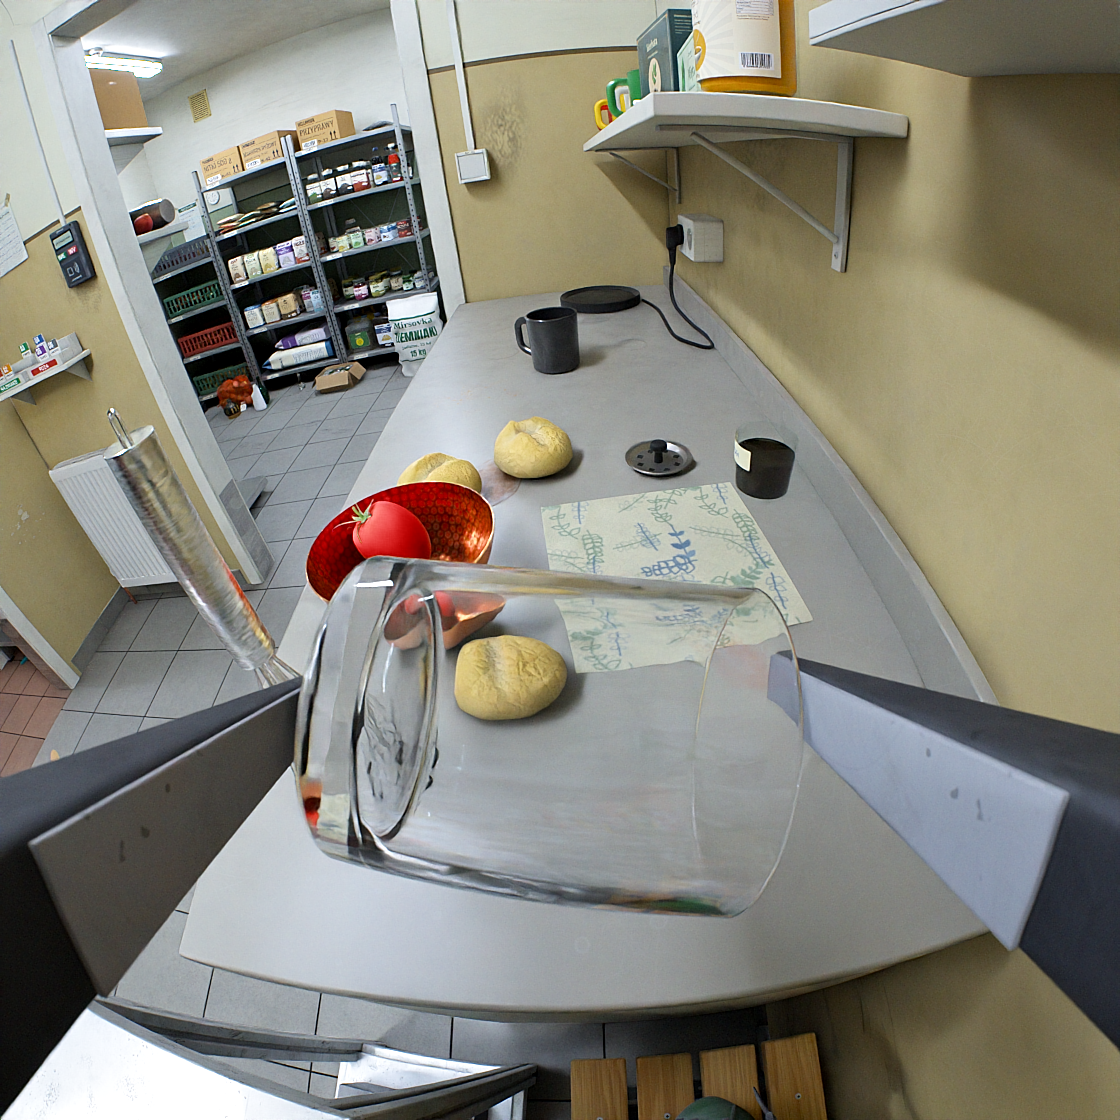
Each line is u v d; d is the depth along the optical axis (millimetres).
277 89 2504
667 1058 479
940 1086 252
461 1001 230
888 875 250
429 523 507
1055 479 221
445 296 1268
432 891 280
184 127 2553
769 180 536
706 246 783
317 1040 594
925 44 150
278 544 2137
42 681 1641
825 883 256
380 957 249
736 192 660
